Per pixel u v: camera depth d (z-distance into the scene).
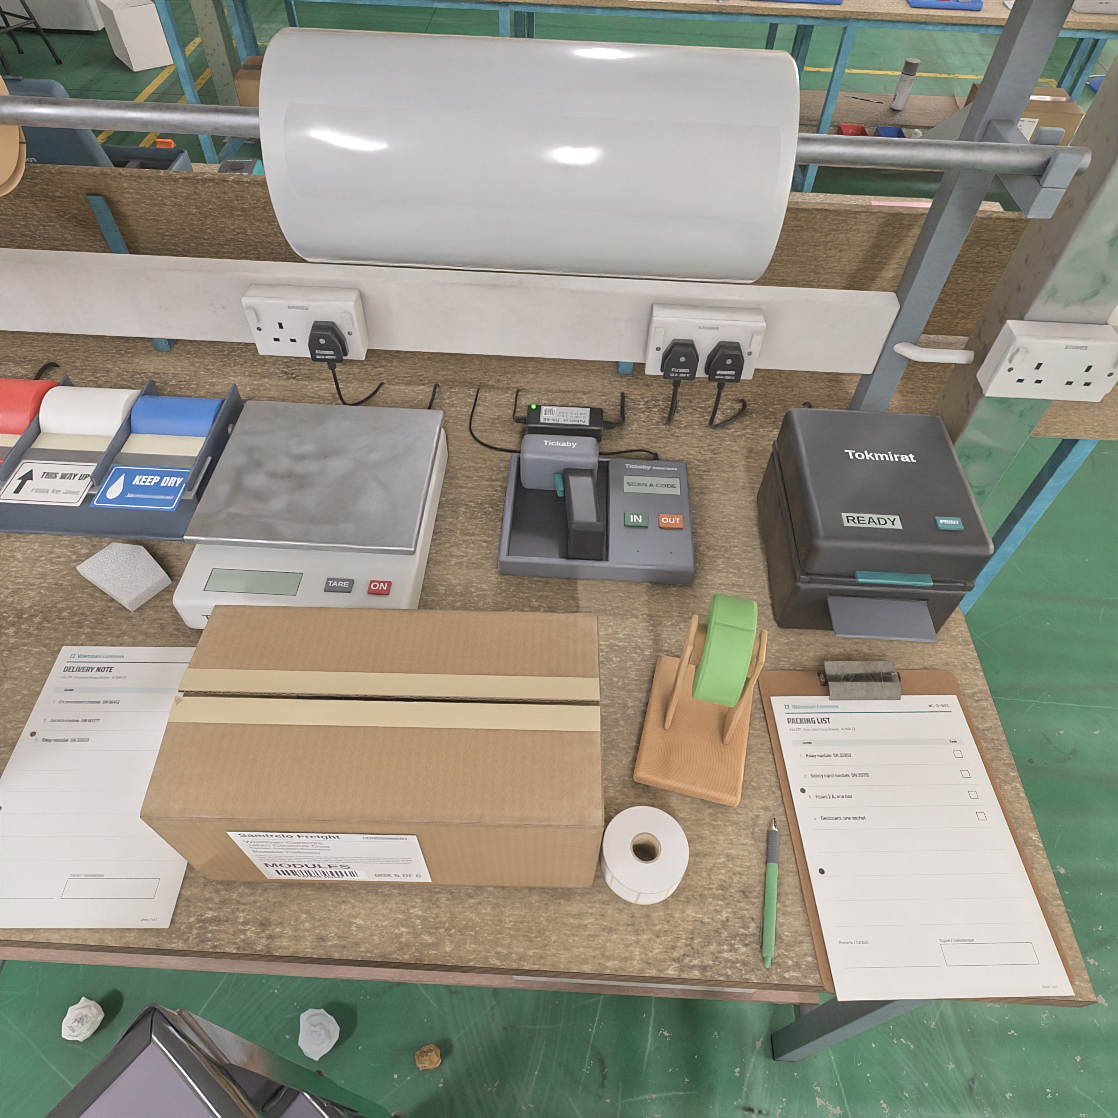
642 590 0.942
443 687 0.649
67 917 0.691
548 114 0.647
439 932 0.693
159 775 0.601
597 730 0.630
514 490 0.995
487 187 0.670
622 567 0.922
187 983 1.420
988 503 2.255
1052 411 1.274
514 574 0.942
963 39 4.788
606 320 1.029
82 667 0.851
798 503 0.843
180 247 1.233
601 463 1.038
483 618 0.705
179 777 0.601
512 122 0.648
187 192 1.096
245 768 0.606
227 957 0.692
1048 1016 1.424
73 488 0.907
